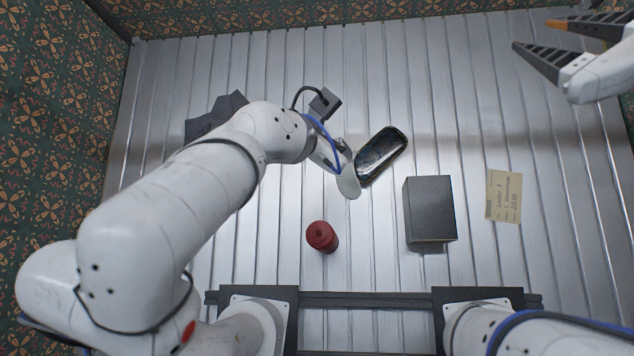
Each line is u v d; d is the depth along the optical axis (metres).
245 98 0.887
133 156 0.881
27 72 0.674
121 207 0.234
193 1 0.842
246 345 0.518
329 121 0.841
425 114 0.816
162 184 0.261
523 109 0.802
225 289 0.723
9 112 0.637
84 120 0.813
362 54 0.883
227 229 0.796
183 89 0.920
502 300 0.649
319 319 0.718
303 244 0.777
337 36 0.907
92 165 0.834
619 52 0.295
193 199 0.267
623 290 0.665
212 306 0.752
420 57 0.860
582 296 0.671
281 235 0.789
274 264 0.761
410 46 0.872
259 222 0.804
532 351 0.235
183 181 0.271
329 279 0.738
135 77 0.950
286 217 0.787
